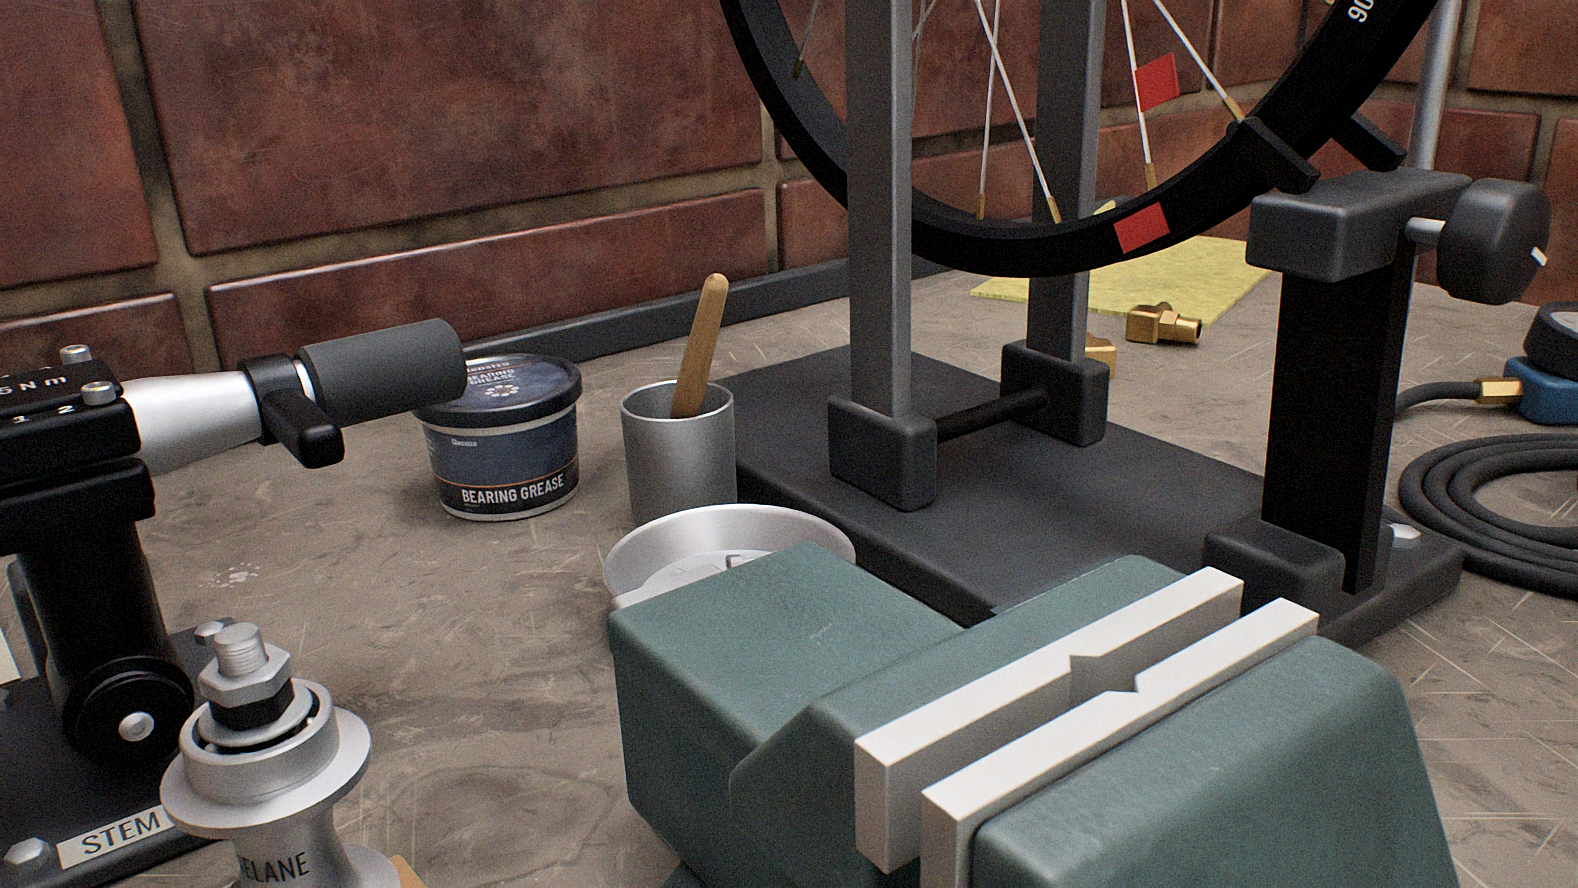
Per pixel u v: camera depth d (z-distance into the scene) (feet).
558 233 2.664
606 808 1.325
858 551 1.789
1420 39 3.709
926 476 1.802
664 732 1.047
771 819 0.832
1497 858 1.205
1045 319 2.014
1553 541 1.741
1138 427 2.253
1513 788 1.299
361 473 2.194
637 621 1.076
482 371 2.072
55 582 1.237
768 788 0.824
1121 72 3.563
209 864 1.268
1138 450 1.994
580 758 1.408
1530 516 1.869
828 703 0.750
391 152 2.405
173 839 1.269
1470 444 2.053
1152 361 2.583
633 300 2.825
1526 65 3.494
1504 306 2.839
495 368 2.083
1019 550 1.694
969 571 1.644
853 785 0.731
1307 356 1.425
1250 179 1.408
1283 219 1.283
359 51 2.315
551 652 1.619
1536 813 1.262
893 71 1.603
